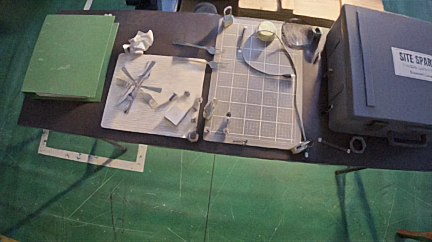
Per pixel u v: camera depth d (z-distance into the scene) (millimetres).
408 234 1280
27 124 809
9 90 1676
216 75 851
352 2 1229
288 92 833
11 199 1446
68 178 1495
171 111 799
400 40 688
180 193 1474
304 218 1425
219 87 839
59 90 783
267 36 867
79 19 864
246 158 1531
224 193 1474
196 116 811
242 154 779
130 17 928
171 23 916
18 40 1806
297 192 1470
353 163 766
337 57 763
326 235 1393
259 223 1422
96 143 1560
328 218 1422
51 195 1461
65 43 832
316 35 872
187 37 897
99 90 839
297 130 796
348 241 1378
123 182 1491
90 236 1395
